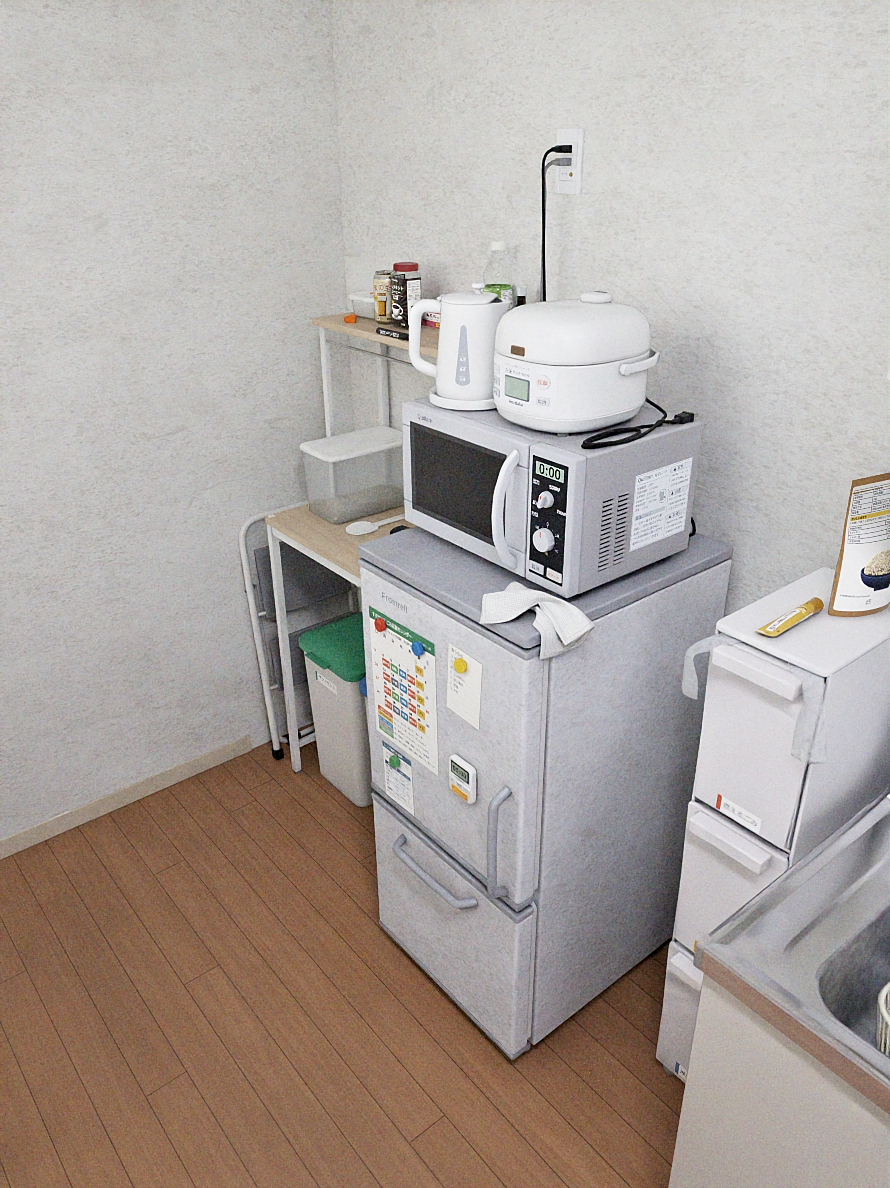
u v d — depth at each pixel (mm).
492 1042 2006
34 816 2556
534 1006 1895
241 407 2528
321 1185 1738
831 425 1586
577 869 1806
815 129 1462
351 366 2702
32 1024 2059
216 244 2327
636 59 1674
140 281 2239
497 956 1828
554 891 1779
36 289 2098
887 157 1390
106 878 2460
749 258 1615
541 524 1513
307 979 2160
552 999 1927
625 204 1785
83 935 2286
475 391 1651
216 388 2461
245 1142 1813
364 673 2479
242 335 2456
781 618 1432
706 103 1593
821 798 1473
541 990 1883
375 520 2442
